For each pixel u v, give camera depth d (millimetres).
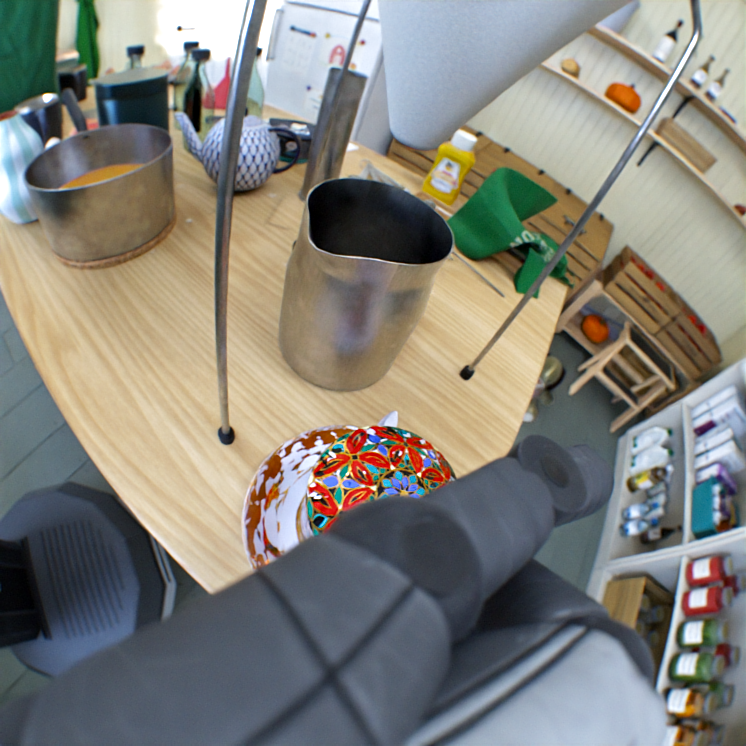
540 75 1417
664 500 1280
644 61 940
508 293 501
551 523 57
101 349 265
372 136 1708
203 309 324
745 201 1073
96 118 480
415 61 119
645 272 1682
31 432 867
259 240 404
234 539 222
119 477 216
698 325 1589
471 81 122
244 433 270
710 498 839
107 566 592
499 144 1780
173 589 744
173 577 777
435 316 417
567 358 1968
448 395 354
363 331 243
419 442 185
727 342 1542
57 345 250
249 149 378
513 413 367
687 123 1073
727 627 483
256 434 272
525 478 60
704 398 1226
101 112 293
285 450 254
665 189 1387
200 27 1614
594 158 1559
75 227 256
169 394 266
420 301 247
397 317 242
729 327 1510
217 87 615
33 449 842
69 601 506
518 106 1624
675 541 1142
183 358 288
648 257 1691
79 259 291
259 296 354
